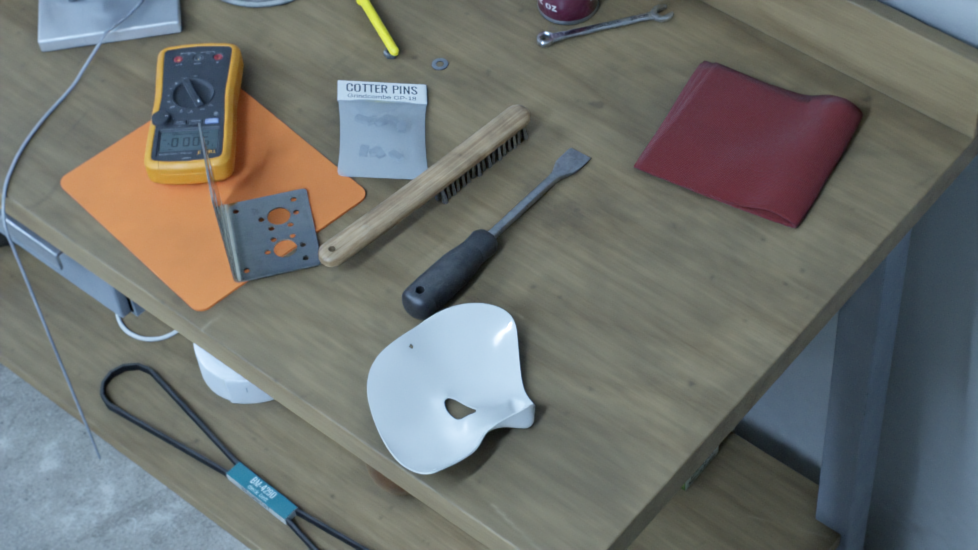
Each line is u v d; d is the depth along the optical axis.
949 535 2.443
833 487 2.350
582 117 1.925
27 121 1.947
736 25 2.003
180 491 2.491
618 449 1.669
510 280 1.794
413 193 1.820
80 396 2.590
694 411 1.692
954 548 2.455
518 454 1.669
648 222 1.834
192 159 1.852
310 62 1.988
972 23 1.826
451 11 2.030
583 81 1.958
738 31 1.997
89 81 1.981
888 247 1.832
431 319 1.720
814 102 1.911
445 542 2.425
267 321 1.772
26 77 1.988
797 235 1.817
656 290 1.780
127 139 1.922
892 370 2.288
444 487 1.650
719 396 1.701
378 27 1.996
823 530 2.418
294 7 2.042
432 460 1.645
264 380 1.742
